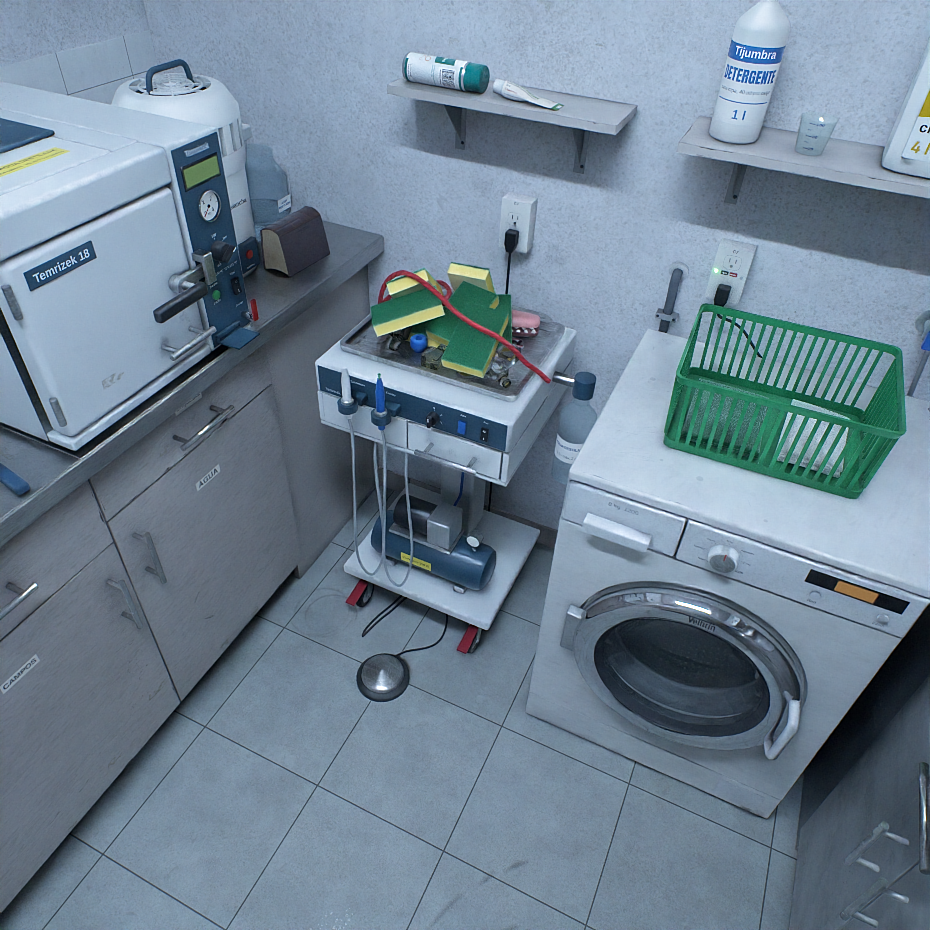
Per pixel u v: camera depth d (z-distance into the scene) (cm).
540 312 178.0
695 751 163.1
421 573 198.8
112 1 169.2
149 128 121.5
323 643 199.7
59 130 119.1
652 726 156.8
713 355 148.8
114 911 149.7
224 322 141.1
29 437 122.6
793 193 140.4
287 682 190.4
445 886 155.5
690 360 145.1
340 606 209.2
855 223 138.8
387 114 166.7
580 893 155.5
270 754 175.7
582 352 182.2
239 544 175.8
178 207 122.1
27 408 116.0
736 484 128.0
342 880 155.6
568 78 145.5
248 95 179.6
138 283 118.9
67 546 126.1
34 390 114.0
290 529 196.5
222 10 169.0
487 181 166.0
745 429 137.3
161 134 119.5
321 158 181.3
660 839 164.5
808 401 146.4
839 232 141.0
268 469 177.1
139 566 144.9
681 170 146.6
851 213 138.1
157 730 179.2
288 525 194.8
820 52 125.5
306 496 203.6
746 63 119.0
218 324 139.7
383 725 182.4
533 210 162.9
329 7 157.8
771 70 119.5
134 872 155.2
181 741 177.3
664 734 156.2
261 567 188.8
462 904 153.1
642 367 154.6
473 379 151.5
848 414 144.3
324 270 171.0
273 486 181.7
